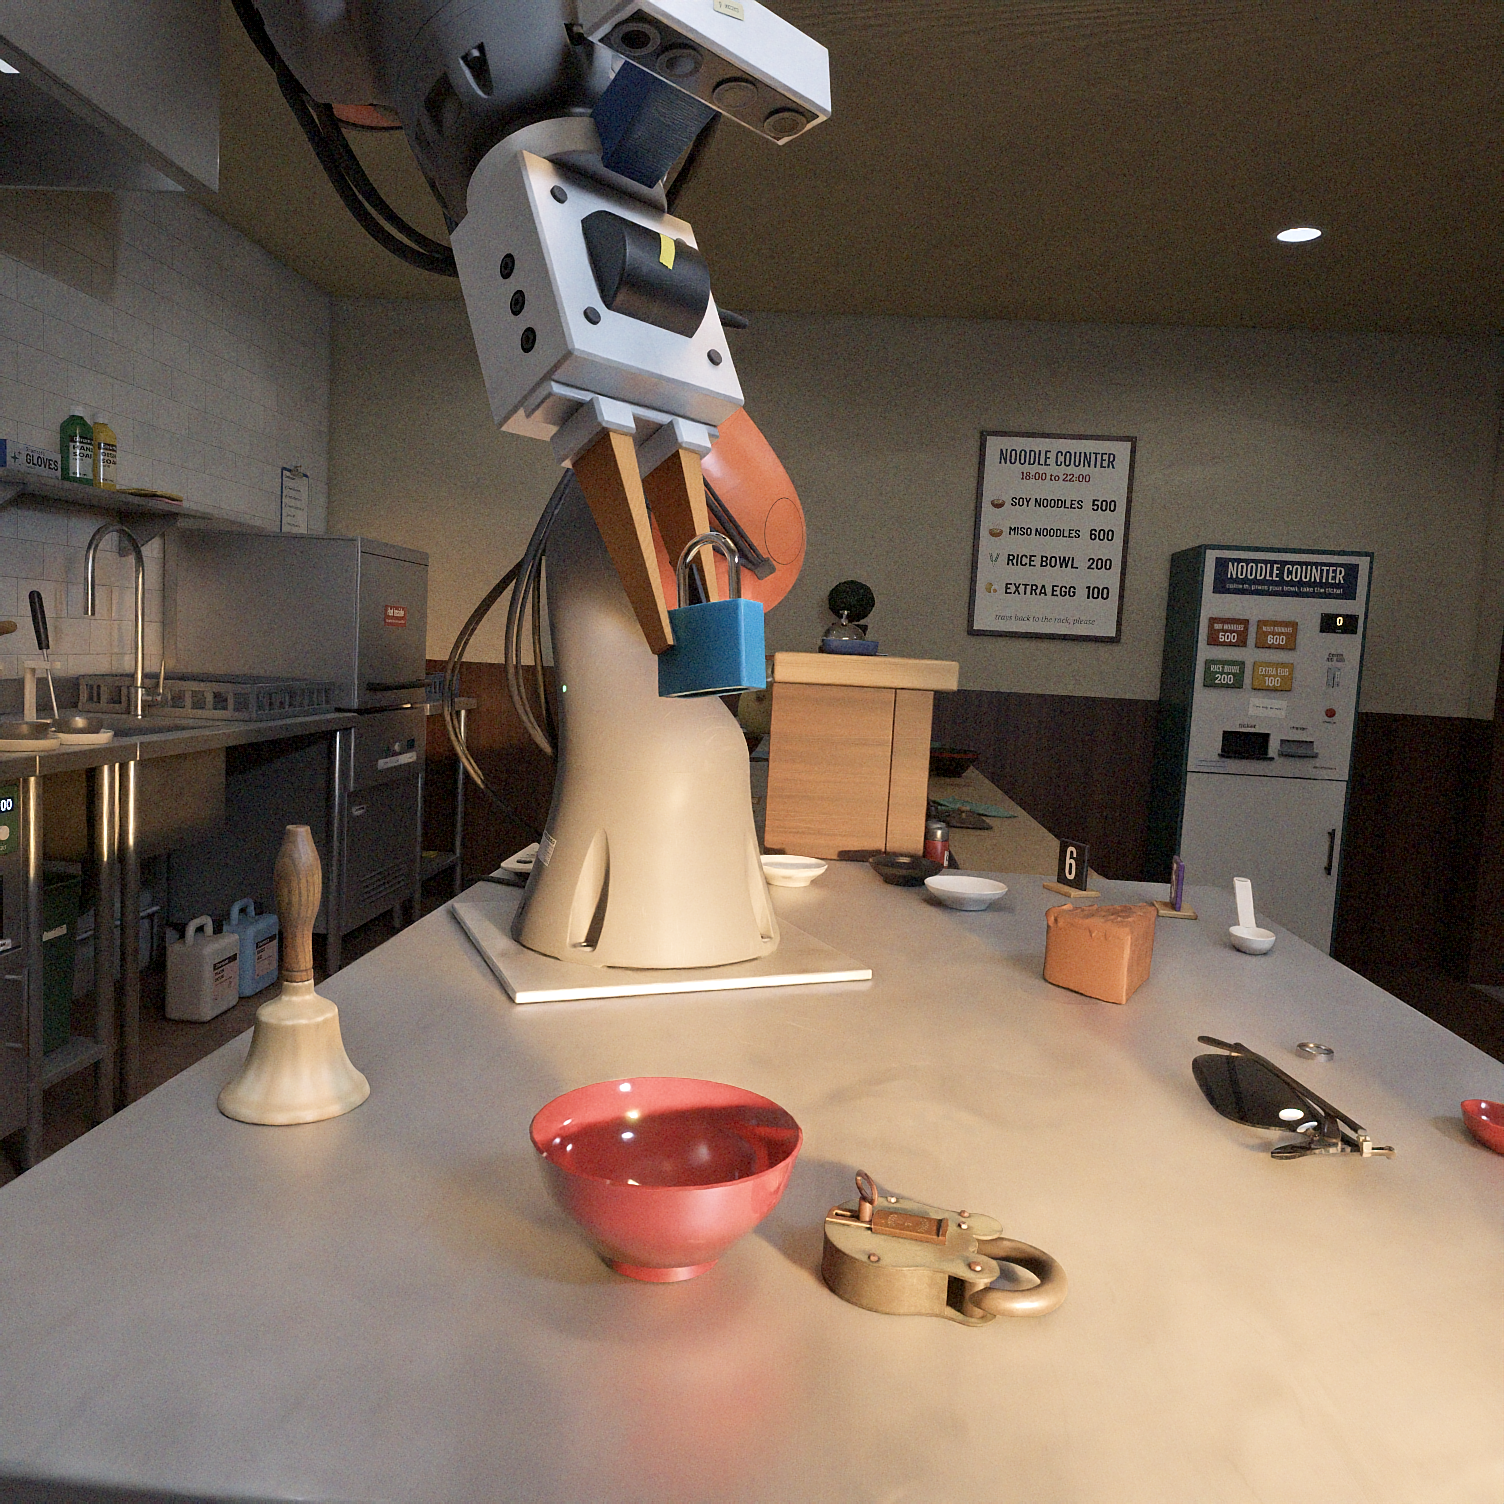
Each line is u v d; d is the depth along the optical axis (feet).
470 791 16.149
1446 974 15.033
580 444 1.276
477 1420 1.349
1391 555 14.953
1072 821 15.549
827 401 15.333
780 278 13.900
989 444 15.166
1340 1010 3.206
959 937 3.806
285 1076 2.143
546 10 1.302
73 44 6.487
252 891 12.308
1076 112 9.314
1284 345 14.838
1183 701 14.220
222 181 11.777
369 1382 1.406
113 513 11.317
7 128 8.058
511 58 1.294
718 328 1.410
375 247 13.570
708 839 3.229
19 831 7.205
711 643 1.216
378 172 11.324
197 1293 1.571
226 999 10.999
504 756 16.070
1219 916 4.353
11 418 9.867
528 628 15.894
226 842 12.285
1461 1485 1.329
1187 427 15.013
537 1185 1.932
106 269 10.989
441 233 12.968
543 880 3.290
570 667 3.323
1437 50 8.114
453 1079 2.369
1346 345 14.781
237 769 12.208
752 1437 1.345
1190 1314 1.652
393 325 15.688
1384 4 7.597
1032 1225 1.888
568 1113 1.820
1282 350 14.845
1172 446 15.047
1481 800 14.600
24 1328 1.475
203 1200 1.823
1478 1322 1.672
